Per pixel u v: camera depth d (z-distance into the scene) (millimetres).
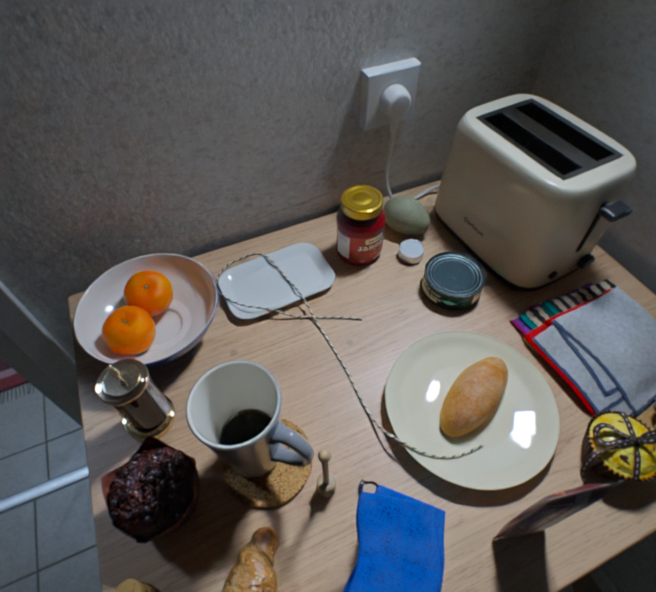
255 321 623
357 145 691
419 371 561
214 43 500
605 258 687
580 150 592
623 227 689
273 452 445
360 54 583
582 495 335
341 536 456
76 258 629
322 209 760
